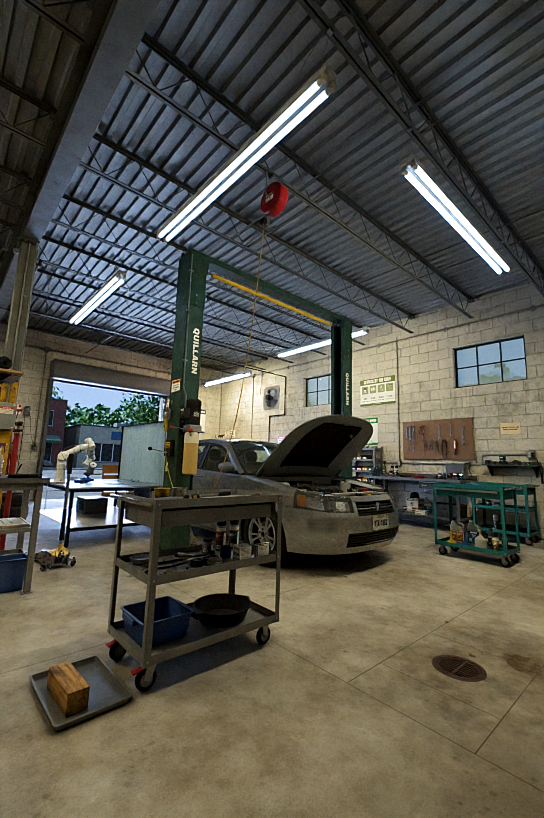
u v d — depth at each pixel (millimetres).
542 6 2650
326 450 4835
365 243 4792
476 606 2947
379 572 3813
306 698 1729
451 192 4462
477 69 3044
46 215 3948
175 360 4400
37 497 3069
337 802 1201
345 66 3055
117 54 2356
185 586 3220
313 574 3678
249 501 2201
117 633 1961
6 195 4702
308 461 4831
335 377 6555
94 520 5092
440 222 5013
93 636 2270
